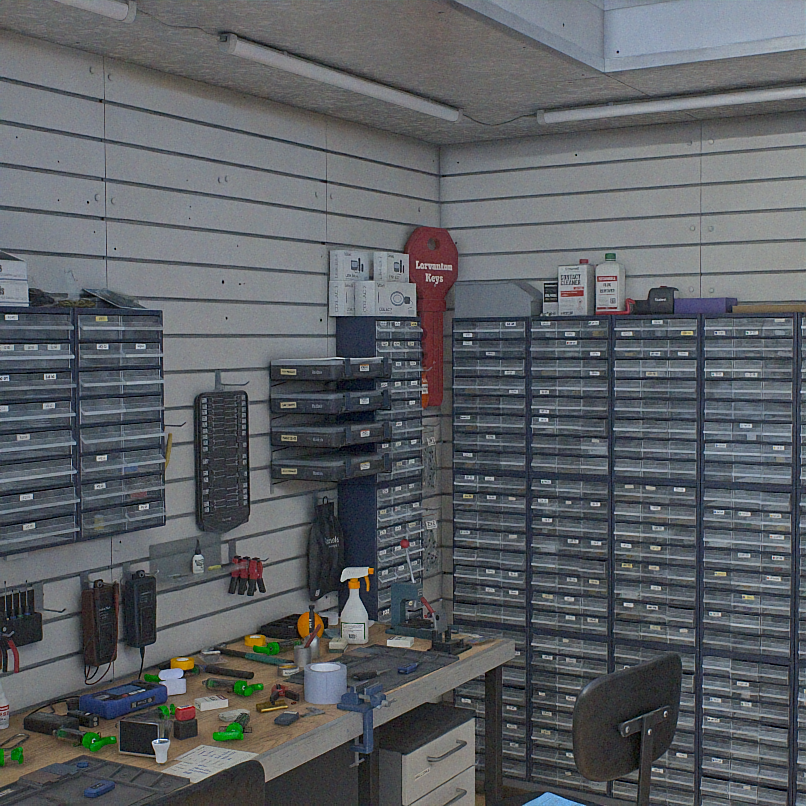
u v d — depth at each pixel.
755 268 4.105
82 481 2.953
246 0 2.678
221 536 3.631
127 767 2.590
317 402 3.705
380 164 4.341
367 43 3.075
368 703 3.020
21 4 2.692
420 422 4.308
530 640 4.417
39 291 2.876
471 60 3.269
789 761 3.963
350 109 3.952
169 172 3.411
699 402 4.067
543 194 4.486
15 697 2.976
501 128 4.323
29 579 3.008
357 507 4.102
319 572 3.956
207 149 3.546
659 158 4.268
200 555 3.476
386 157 4.371
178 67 3.328
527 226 4.522
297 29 2.932
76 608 3.143
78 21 2.841
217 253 3.593
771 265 4.078
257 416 3.767
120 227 3.253
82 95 3.135
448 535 4.744
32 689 3.022
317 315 4.028
